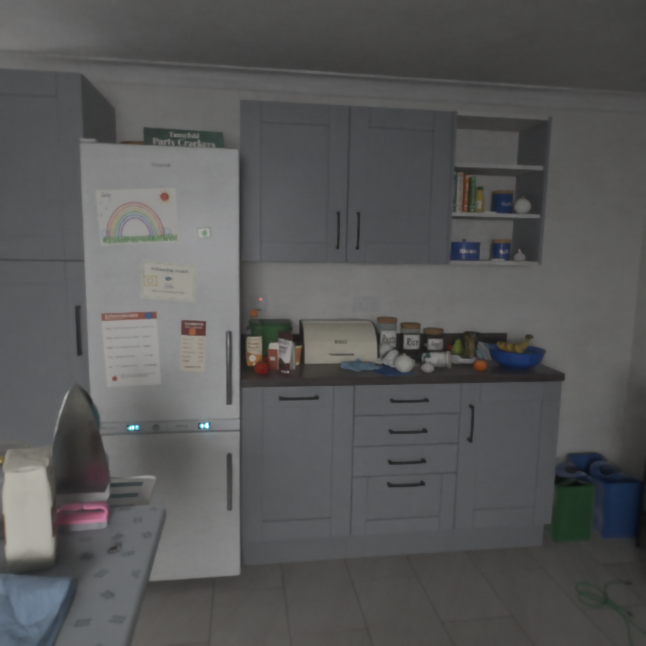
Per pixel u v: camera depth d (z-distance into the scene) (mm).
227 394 2214
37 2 1986
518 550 2723
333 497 2500
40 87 2093
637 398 3220
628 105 3031
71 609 866
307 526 2501
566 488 2760
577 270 3148
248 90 2754
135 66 2625
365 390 2451
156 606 2255
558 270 3131
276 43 2347
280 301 2925
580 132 3035
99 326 2163
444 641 2082
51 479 985
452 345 3079
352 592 2368
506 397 2556
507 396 2556
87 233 2108
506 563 2608
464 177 2742
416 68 2640
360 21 2103
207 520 2338
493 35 2217
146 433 2260
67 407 1181
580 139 3041
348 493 2508
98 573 960
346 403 2446
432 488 2577
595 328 3215
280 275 2906
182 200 2142
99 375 2189
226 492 2333
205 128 2749
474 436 2559
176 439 2270
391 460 2516
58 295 2217
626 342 3258
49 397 2267
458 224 2974
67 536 1080
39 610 823
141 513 1178
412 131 2590
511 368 2634
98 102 2358
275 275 2902
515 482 2636
